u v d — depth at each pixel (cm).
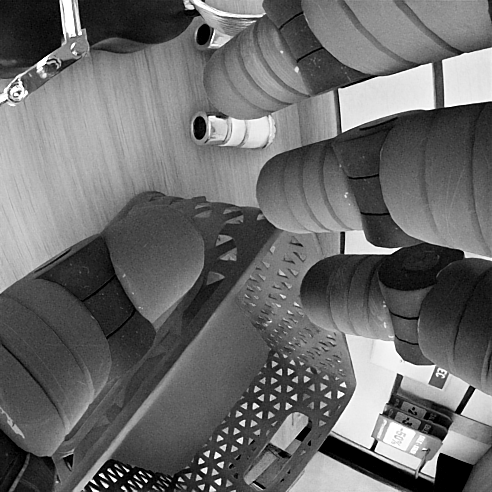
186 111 23.4
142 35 15.6
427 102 23.2
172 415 29.9
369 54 5.0
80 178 19.3
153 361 12.9
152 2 15.2
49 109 16.5
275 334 33.3
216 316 13.2
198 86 23.5
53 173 17.9
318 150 8.4
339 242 37.1
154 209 10.6
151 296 9.2
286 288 23.6
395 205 6.2
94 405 23.2
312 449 30.9
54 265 7.4
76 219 19.8
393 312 8.3
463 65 19.1
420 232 6.1
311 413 33.5
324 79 6.4
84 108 18.1
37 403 5.3
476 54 17.8
